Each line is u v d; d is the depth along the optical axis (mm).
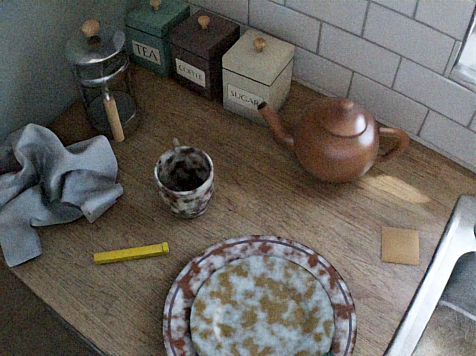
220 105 871
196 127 840
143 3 866
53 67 790
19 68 722
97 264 682
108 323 628
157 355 602
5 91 719
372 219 724
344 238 706
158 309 642
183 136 827
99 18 828
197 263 661
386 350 597
